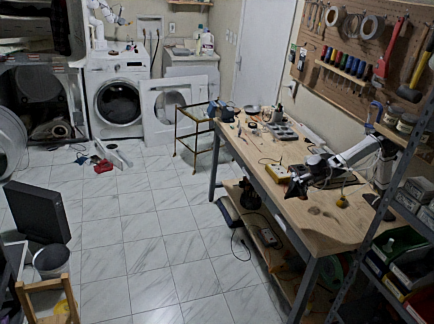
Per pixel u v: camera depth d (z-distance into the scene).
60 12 2.901
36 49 3.276
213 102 2.303
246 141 2.111
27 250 2.146
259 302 2.130
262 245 2.283
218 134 2.514
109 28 3.906
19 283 1.575
